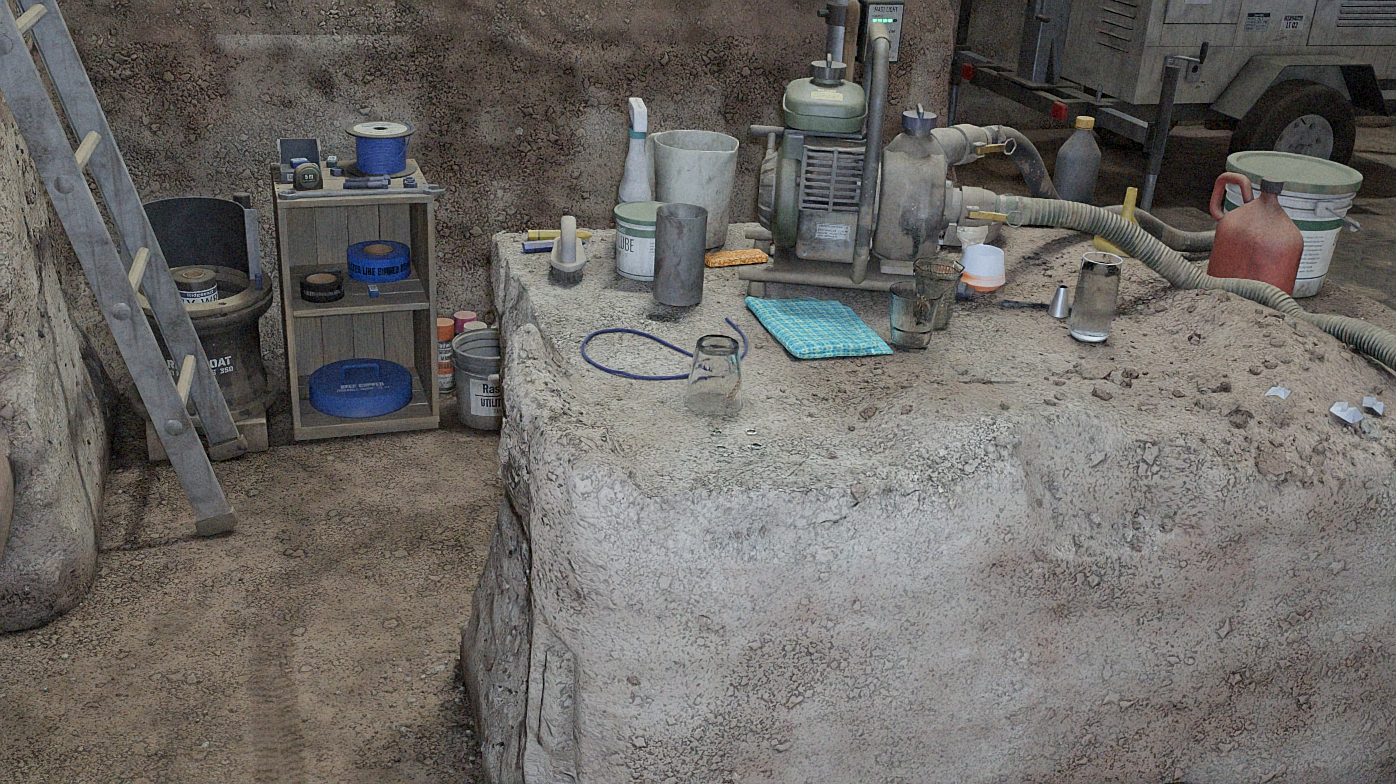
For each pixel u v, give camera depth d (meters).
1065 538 1.859
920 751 1.886
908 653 1.825
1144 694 1.960
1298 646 1.997
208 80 3.856
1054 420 1.886
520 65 4.117
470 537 3.404
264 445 3.745
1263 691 2.018
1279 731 2.048
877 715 1.843
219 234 3.797
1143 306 2.366
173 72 3.817
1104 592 1.882
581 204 4.322
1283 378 2.005
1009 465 1.799
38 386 2.849
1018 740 1.931
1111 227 2.372
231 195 3.992
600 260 2.481
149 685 2.803
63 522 2.934
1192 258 2.993
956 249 2.661
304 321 4.032
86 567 3.069
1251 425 1.929
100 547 3.264
